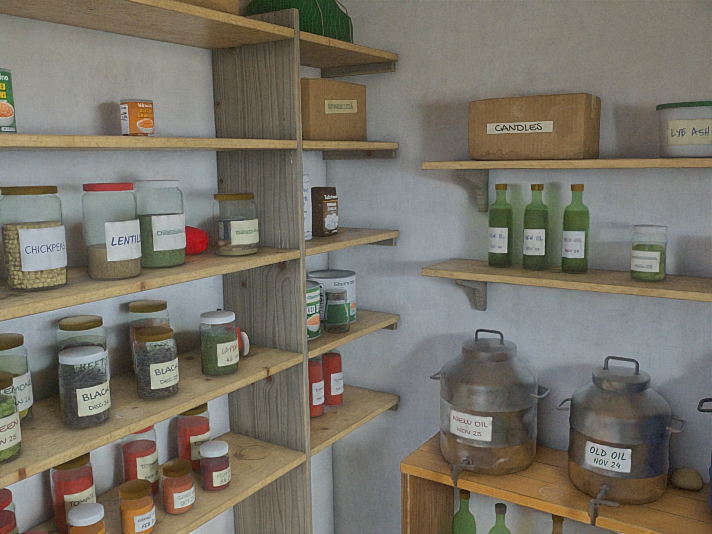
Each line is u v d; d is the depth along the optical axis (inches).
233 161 71.84
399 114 83.40
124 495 55.31
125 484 56.75
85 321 56.50
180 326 70.73
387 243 85.59
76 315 60.28
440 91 79.94
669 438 65.79
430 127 81.32
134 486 56.37
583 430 65.88
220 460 64.39
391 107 83.89
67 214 58.80
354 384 93.11
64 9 51.43
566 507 64.54
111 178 62.30
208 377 62.90
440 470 72.39
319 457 94.14
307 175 75.46
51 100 56.78
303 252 68.87
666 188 67.82
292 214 68.38
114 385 61.08
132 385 61.00
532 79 73.73
